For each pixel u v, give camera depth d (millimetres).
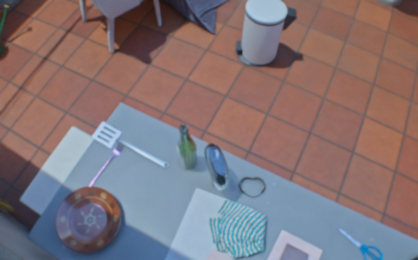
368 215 1868
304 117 2177
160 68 2370
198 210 1139
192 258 1065
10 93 2294
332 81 2312
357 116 2179
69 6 2706
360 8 2674
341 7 2674
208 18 2578
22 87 2316
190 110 2207
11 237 1200
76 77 2346
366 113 2190
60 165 1663
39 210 1552
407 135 2109
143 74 2347
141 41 2493
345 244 1076
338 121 2162
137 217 1128
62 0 2747
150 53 2436
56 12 2677
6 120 2188
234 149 2076
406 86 2296
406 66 2384
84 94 2276
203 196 1162
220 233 1065
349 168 2008
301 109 2205
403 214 1864
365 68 2369
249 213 1084
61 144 1718
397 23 2600
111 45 2378
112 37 2321
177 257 1066
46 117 2195
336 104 2223
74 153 1694
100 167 1214
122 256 1067
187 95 2261
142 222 1120
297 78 2323
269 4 2060
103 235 1087
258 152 2065
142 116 1312
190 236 1098
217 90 2278
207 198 1158
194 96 2257
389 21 2609
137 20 2600
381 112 2193
